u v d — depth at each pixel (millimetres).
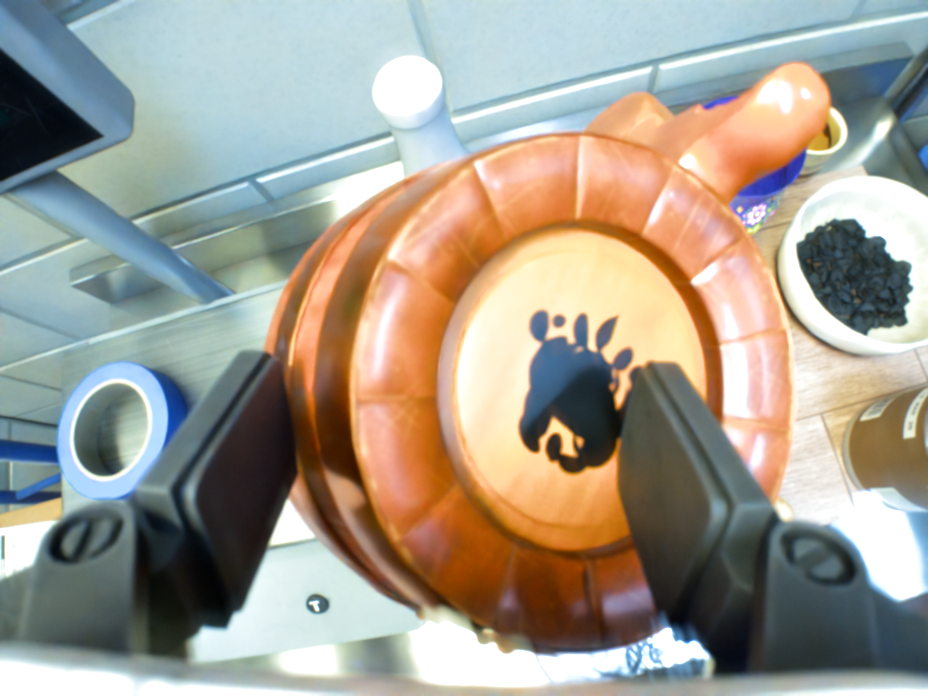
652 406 87
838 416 417
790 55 452
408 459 85
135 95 354
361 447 80
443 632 423
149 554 62
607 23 387
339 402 83
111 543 59
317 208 498
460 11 353
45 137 233
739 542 65
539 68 421
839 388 423
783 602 52
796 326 444
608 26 390
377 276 82
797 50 446
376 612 387
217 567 71
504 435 98
